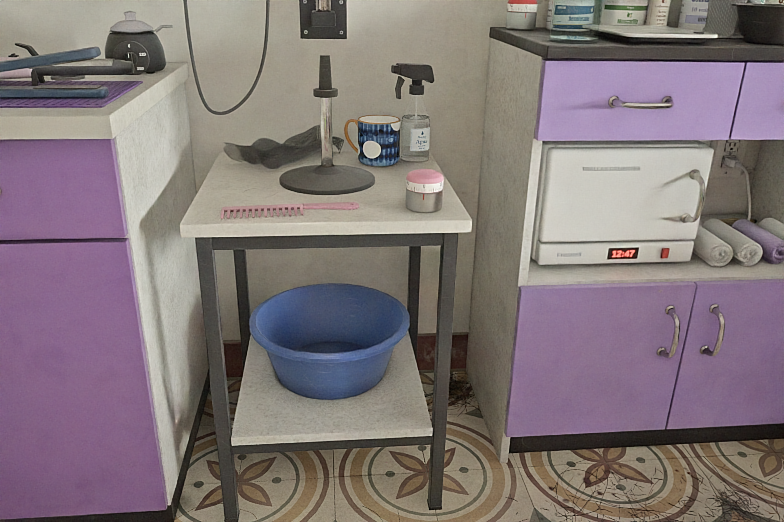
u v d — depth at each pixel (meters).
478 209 1.617
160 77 1.221
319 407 1.310
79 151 0.942
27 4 1.362
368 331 1.510
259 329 1.361
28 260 0.997
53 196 0.963
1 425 1.103
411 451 1.501
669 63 1.136
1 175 0.944
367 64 1.478
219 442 1.220
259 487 1.387
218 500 1.350
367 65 1.479
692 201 1.323
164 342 1.210
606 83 1.139
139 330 1.062
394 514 1.324
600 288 1.298
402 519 1.313
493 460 1.478
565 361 1.357
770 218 1.518
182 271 1.375
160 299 1.188
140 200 1.073
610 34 1.203
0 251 0.987
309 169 1.266
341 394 1.324
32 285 1.013
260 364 1.449
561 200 1.293
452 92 1.521
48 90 0.974
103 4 1.377
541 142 1.189
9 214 0.967
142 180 1.088
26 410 1.097
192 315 1.467
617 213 1.317
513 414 1.397
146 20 1.397
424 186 1.083
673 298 1.324
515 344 1.331
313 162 1.386
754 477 1.443
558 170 1.268
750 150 1.652
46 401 1.094
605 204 1.306
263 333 1.390
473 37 1.478
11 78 1.086
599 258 1.354
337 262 1.658
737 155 1.618
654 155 1.276
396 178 1.289
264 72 1.462
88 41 1.402
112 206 0.977
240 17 1.413
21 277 1.006
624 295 1.309
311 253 1.642
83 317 1.042
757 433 1.552
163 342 1.202
